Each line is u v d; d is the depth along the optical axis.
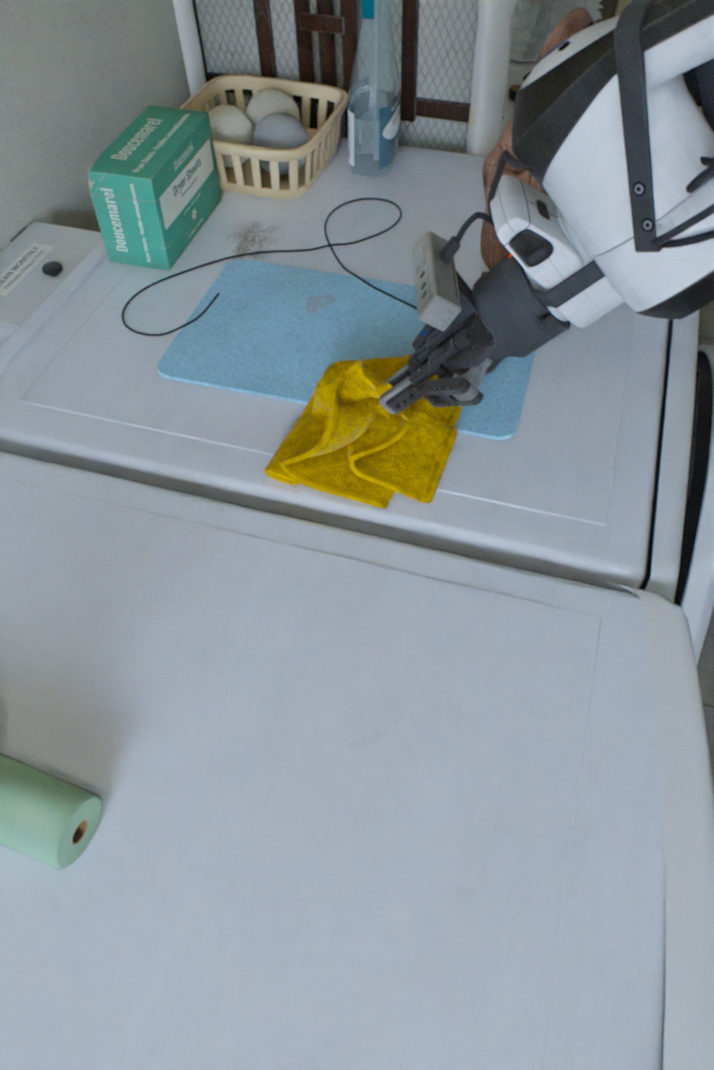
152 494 0.711
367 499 0.702
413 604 0.634
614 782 0.542
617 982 0.466
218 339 0.853
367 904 0.493
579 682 0.589
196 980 0.467
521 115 0.488
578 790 0.538
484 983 0.465
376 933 0.482
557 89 0.461
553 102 0.463
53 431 0.772
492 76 1.068
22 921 0.487
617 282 0.525
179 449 0.756
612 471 0.734
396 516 0.703
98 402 0.797
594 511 0.703
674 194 0.472
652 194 0.461
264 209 1.031
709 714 1.635
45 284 0.951
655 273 0.497
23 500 0.706
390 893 0.497
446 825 0.523
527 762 0.550
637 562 0.668
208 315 0.880
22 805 0.486
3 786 0.494
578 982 0.466
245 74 1.196
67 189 1.106
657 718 0.571
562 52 0.468
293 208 1.033
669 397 0.798
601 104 0.455
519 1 2.036
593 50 0.445
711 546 0.845
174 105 1.326
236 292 0.908
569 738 0.561
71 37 1.046
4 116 0.962
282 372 0.818
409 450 0.735
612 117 0.457
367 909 0.491
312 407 0.775
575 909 0.492
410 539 0.711
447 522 0.697
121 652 0.607
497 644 0.610
